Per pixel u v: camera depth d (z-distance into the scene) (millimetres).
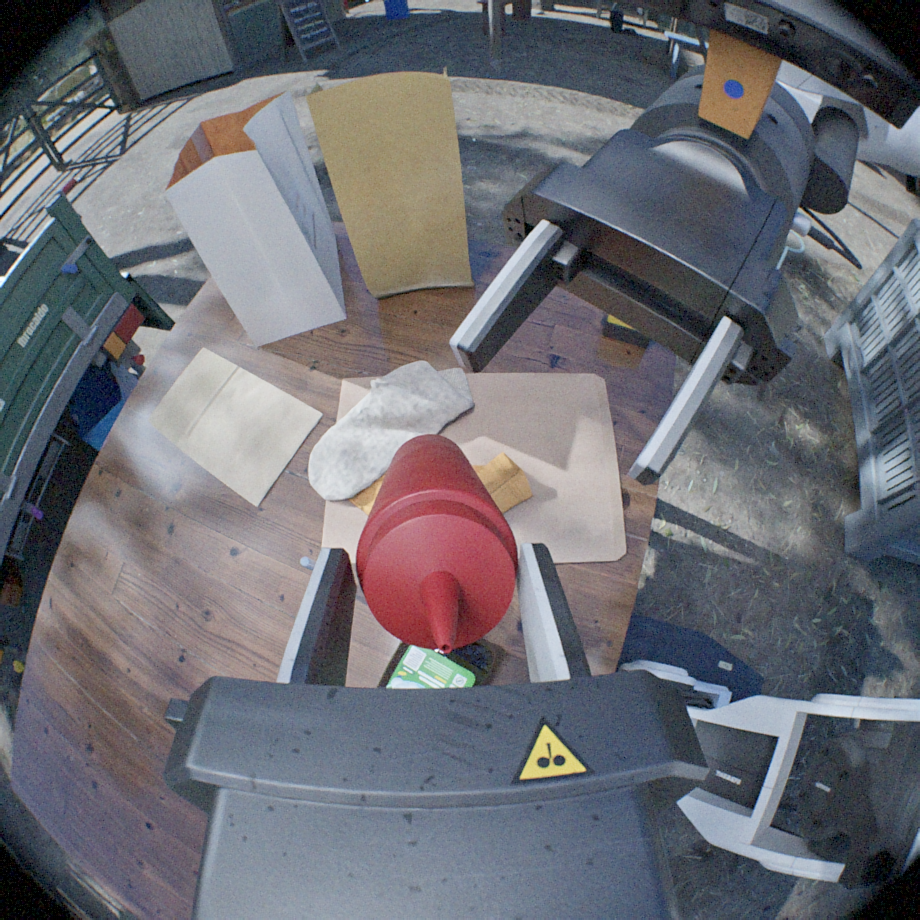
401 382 547
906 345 929
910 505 838
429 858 52
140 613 473
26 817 774
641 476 138
